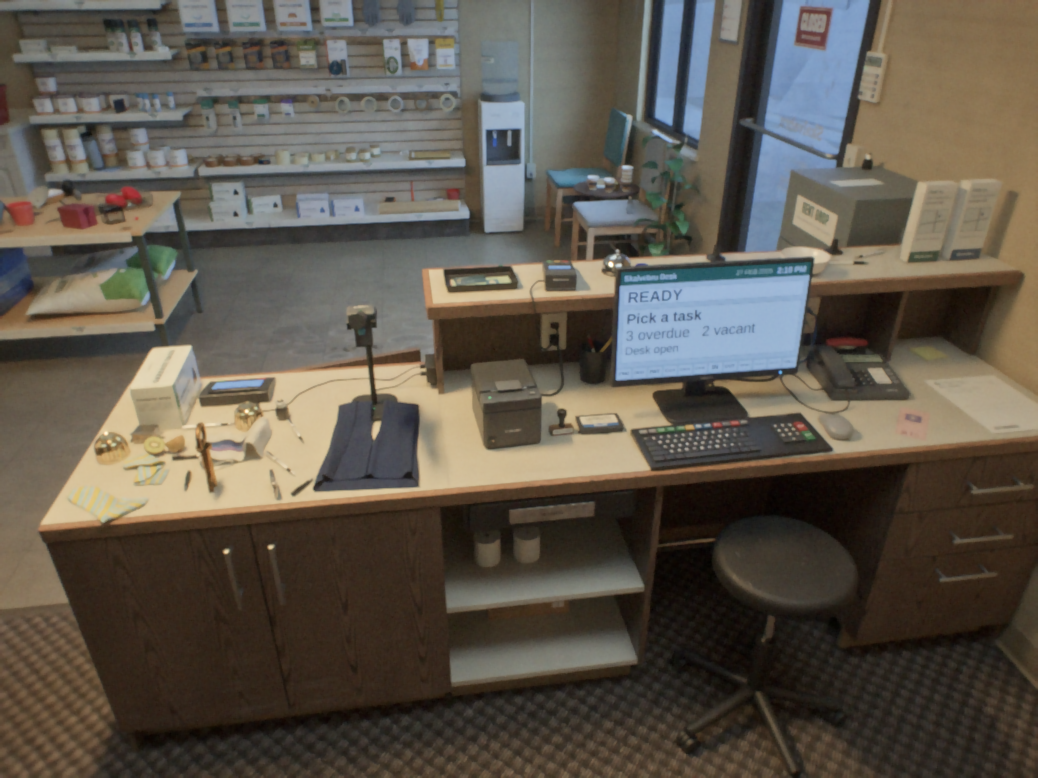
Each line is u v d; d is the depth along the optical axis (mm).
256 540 1636
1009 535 1926
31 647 2230
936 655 2194
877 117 2624
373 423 1900
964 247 2094
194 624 1724
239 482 1679
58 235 3450
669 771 1876
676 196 4622
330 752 1924
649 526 1838
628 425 1888
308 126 5580
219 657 1785
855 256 2146
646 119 5244
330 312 4462
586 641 2093
